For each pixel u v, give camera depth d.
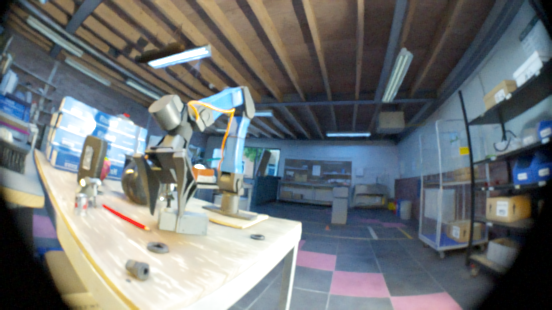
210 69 3.949
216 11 2.302
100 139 0.465
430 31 2.116
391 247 2.082
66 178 0.405
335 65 3.316
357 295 1.043
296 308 0.922
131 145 0.894
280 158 8.475
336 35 2.615
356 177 7.050
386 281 1.193
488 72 1.696
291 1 2.170
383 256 1.802
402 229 2.982
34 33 2.354
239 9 2.370
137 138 0.935
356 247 2.234
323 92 4.358
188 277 0.190
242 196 7.607
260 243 0.386
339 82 3.850
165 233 0.324
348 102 4.163
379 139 7.182
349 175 7.167
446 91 2.900
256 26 2.652
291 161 8.228
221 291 0.199
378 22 2.231
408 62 2.252
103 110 5.042
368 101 3.981
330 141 7.991
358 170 7.013
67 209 0.227
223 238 0.381
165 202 0.605
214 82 4.134
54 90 3.445
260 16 2.217
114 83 4.783
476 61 1.879
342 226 3.581
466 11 1.609
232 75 3.751
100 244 0.182
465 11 1.615
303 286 1.240
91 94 4.636
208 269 0.226
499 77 1.472
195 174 2.057
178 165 0.316
